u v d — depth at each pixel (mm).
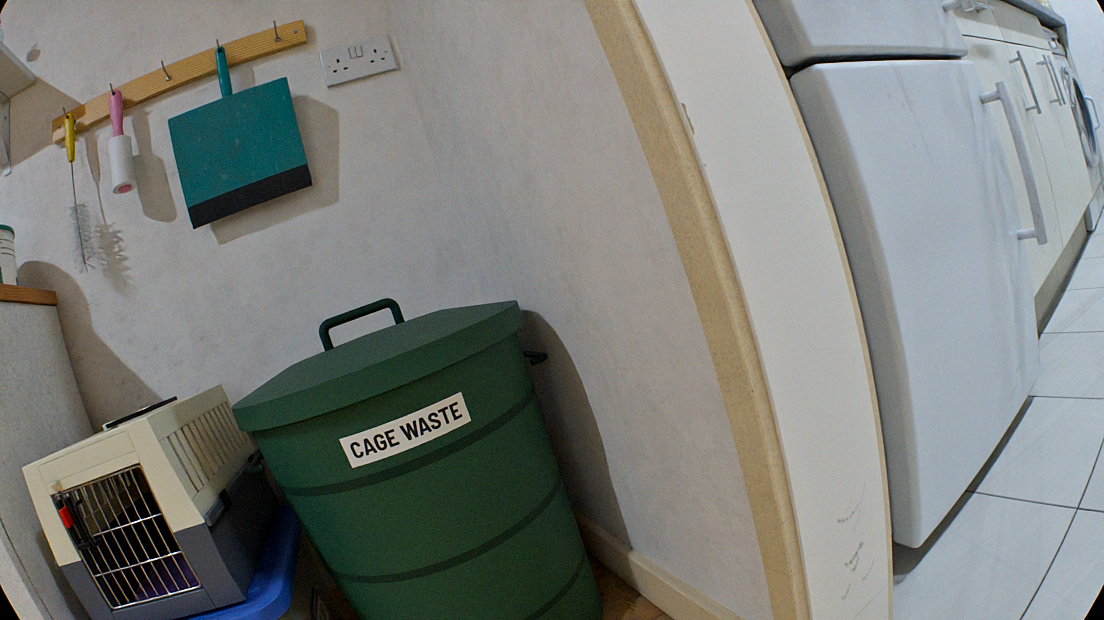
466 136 803
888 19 562
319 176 941
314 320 928
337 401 523
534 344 847
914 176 542
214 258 862
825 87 491
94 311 759
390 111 994
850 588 420
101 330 764
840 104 494
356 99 970
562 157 553
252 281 888
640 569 727
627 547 781
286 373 621
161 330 815
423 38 836
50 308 685
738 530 480
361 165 971
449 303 1021
